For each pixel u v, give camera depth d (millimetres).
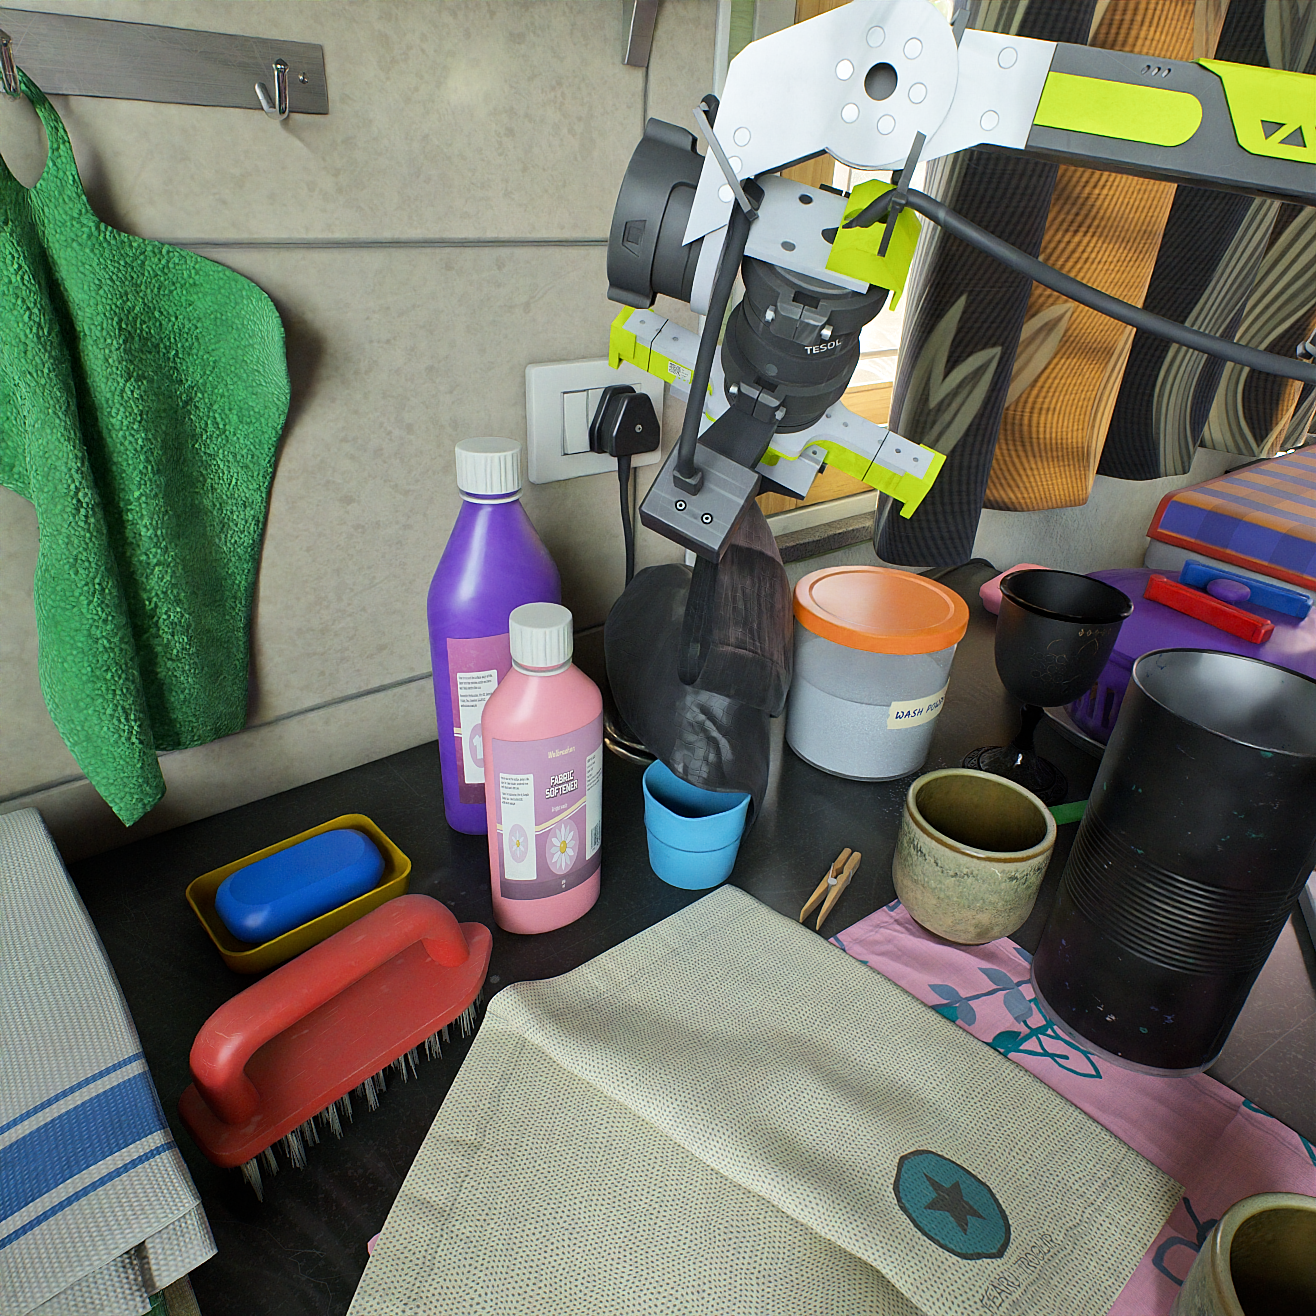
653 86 604
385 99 508
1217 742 385
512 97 551
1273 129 312
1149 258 852
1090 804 464
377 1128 424
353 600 619
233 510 543
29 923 424
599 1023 471
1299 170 315
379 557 618
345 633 625
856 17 318
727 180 350
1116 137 321
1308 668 649
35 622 505
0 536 478
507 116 553
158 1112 343
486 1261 371
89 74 425
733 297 726
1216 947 422
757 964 519
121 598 470
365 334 553
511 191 573
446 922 447
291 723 627
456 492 635
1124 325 876
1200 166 320
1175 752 401
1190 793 400
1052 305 844
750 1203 396
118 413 459
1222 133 315
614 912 554
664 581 652
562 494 692
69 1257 293
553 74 560
